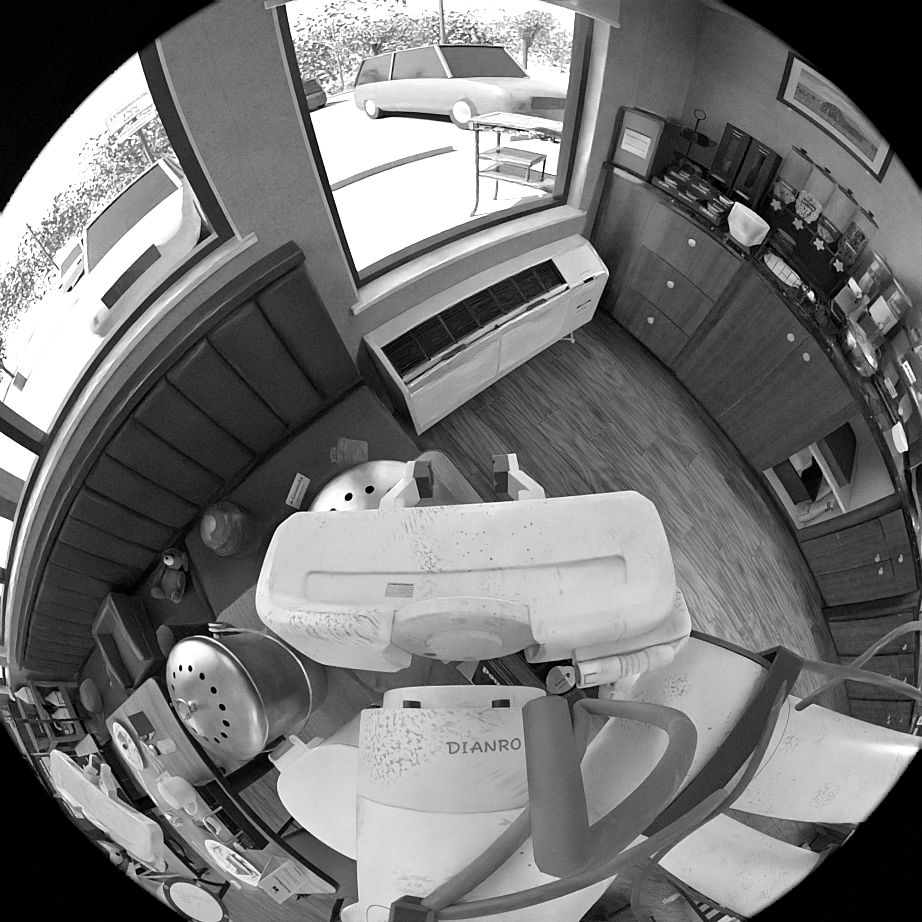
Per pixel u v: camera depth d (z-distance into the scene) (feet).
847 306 2.009
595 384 4.939
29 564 0.963
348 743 0.903
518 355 4.443
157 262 5.558
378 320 3.262
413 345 3.504
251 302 1.885
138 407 1.635
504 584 0.440
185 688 0.773
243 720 0.799
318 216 1.854
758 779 0.183
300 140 1.196
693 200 2.335
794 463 3.574
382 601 0.431
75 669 1.721
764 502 4.232
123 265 4.609
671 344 4.305
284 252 1.803
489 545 0.480
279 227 1.713
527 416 4.766
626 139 2.291
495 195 6.729
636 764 0.311
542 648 0.396
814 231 1.802
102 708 1.672
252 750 0.772
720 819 0.370
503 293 3.786
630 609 0.378
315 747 0.906
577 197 3.309
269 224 1.634
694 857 0.265
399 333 3.289
